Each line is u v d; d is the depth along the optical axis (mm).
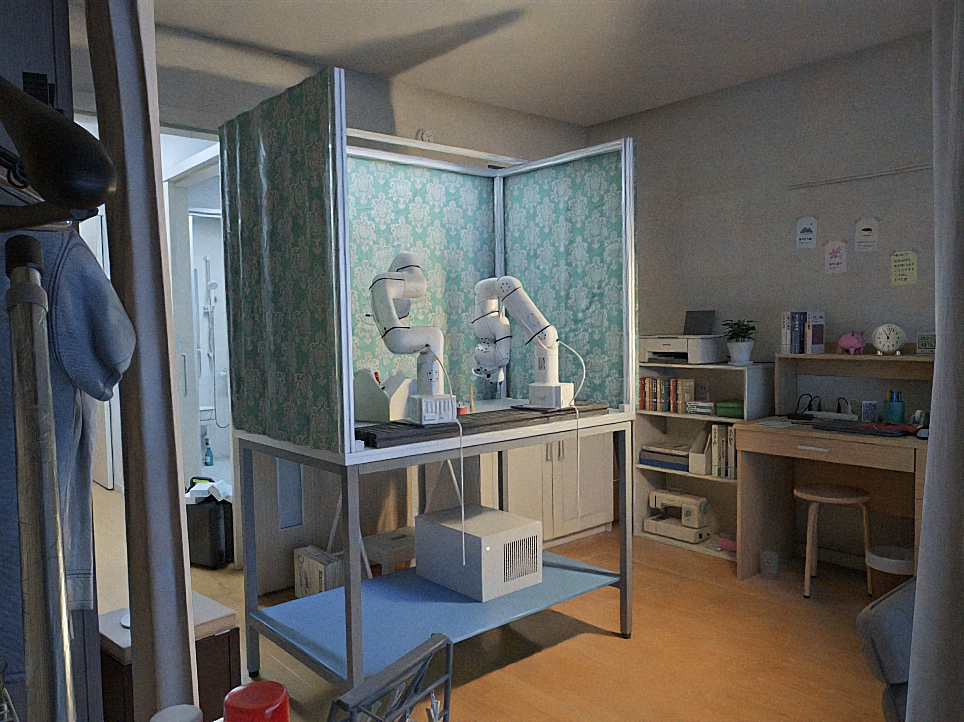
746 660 2577
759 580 3356
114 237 1543
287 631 2338
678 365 3812
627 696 2346
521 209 3153
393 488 3696
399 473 3717
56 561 598
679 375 4147
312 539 3413
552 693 2373
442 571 2713
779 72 3652
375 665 2094
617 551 3815
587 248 2878
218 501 3644
